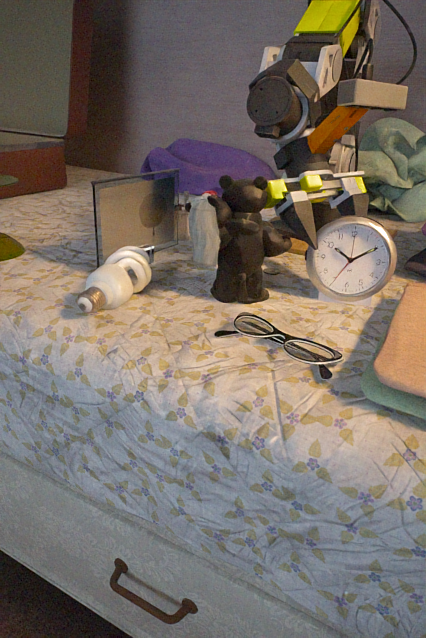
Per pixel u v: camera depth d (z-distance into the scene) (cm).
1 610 82.0
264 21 117.7
